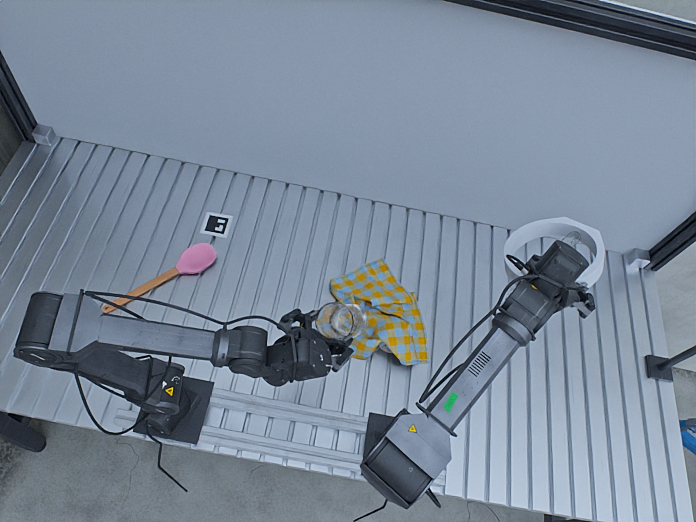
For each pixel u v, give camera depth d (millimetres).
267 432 1087
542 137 1126
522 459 1118
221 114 1215
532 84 1016
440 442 648
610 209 1288
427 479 645
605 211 1297
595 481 1115
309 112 1169
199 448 1043
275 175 1376
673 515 1112
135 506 1649
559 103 1044
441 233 1384
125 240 1247
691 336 1918
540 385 1207
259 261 1268
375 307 1226
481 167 1234
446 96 1073
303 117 1184
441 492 1074
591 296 876
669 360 1220
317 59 1044
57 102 1261
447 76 1031
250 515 1681
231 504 1690
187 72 1122
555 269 714
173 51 1079
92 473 1678
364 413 1122
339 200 1404
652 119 1040
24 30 1087
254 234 1317
